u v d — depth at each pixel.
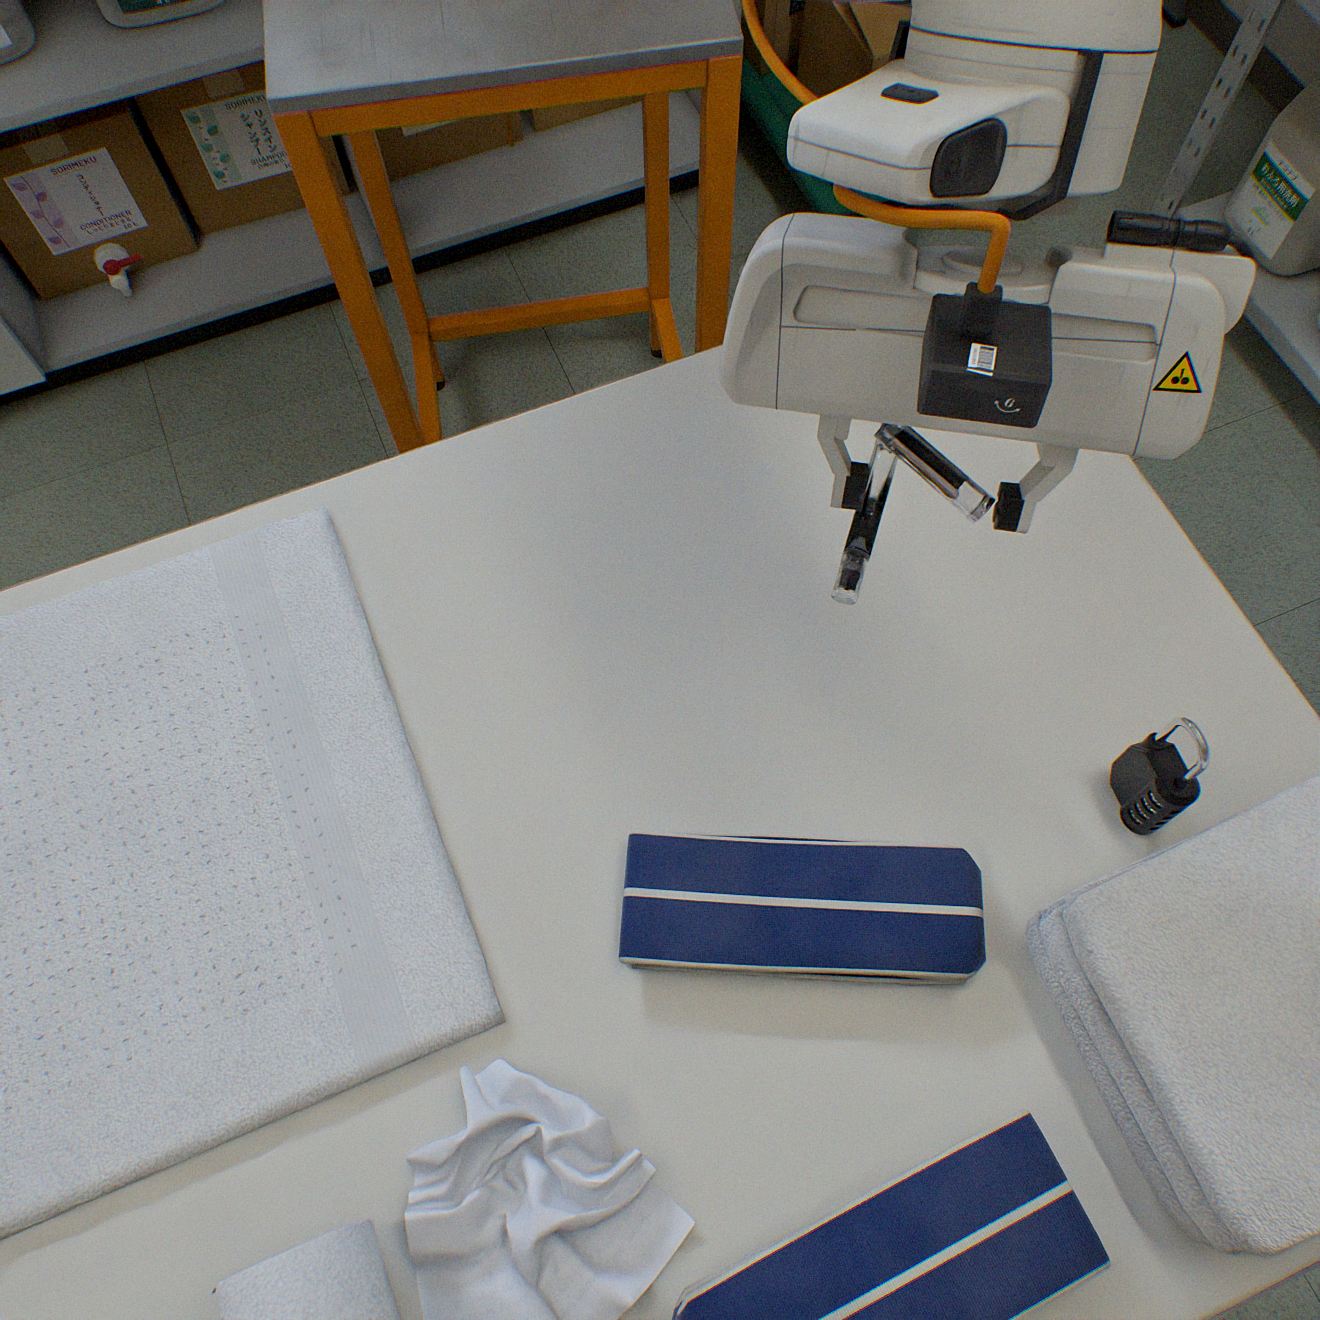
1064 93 0.381
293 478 1.692
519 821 0.632
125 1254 0.541
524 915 0.609
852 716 0.657
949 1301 0.489
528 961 0.599
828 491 0.724
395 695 0.666
